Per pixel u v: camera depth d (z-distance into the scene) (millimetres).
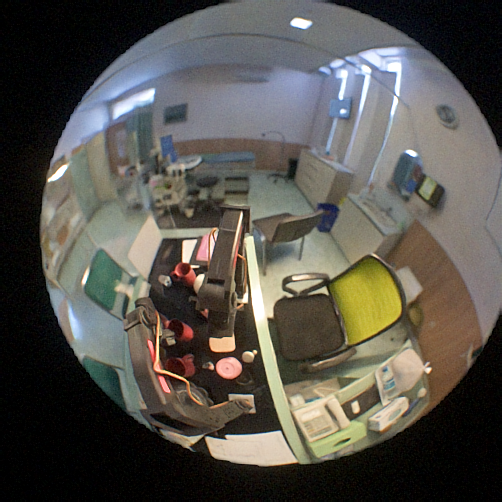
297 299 960
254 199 2769
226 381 315
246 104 2570
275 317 850
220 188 2949
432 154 783
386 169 1507
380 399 204
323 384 527
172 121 2287
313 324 827
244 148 3371
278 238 1172
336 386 504
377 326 546
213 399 234
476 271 340
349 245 1823
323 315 879
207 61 1169
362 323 646
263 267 1486
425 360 546
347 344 655
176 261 679
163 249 713
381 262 641
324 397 292
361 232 1603
